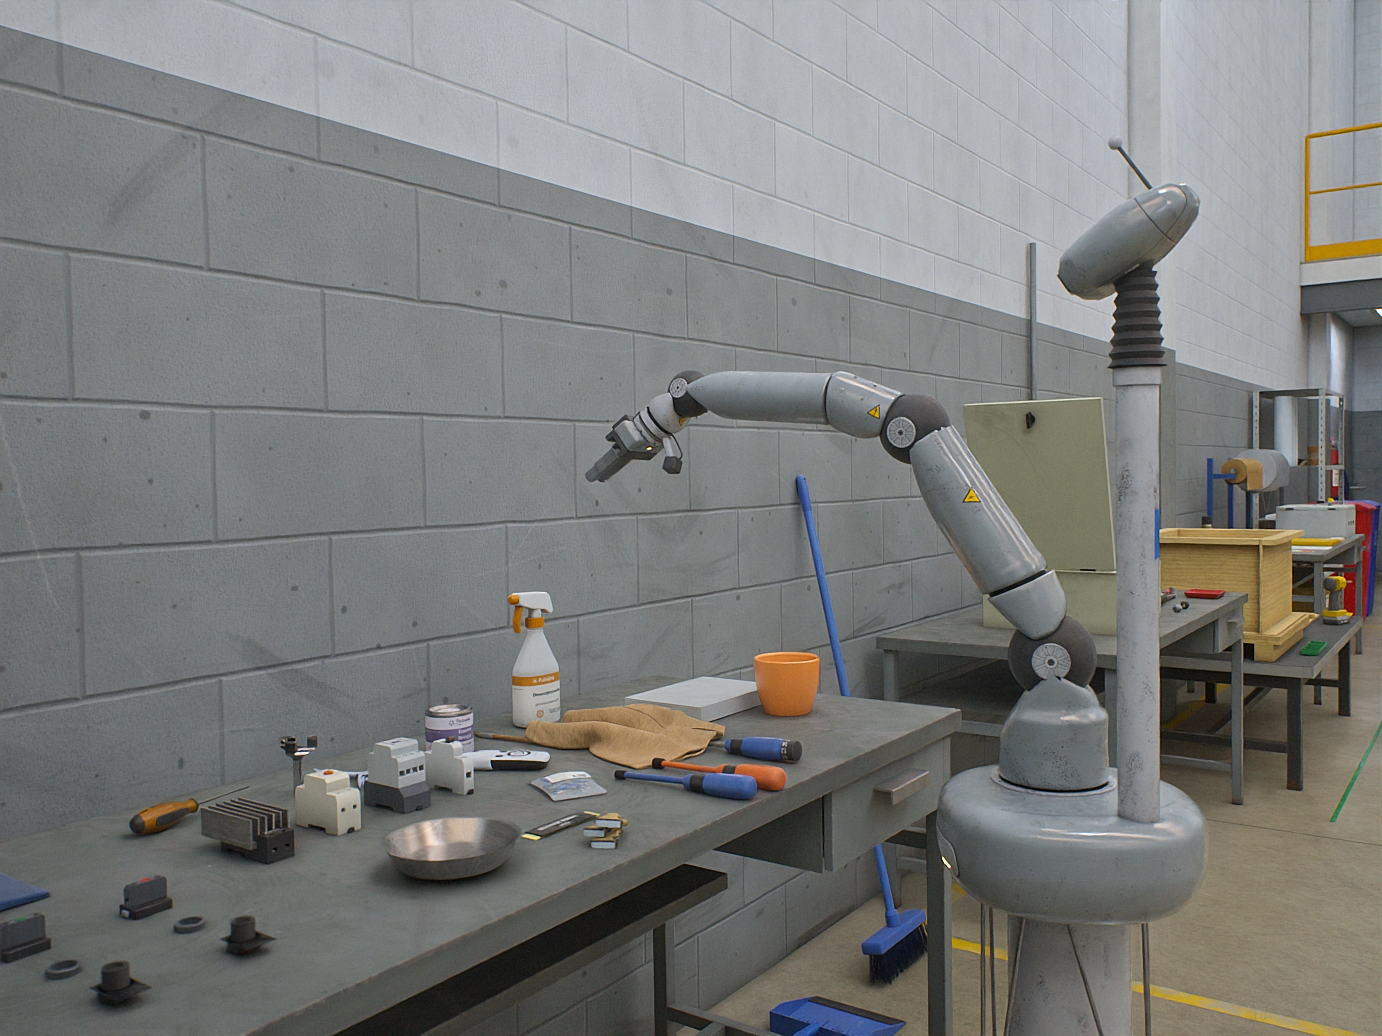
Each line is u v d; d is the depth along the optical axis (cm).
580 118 235.5
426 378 202.7
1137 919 145.2
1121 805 147.4
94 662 155.7
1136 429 144.1
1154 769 145.7
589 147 237.9
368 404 192.5
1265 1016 267.5
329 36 185.8
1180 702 621.0
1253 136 833.0
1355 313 1215.5
